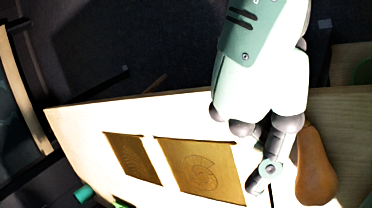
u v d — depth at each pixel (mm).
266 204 484
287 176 341
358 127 236
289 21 93
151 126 590
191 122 494
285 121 112
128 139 687
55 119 1146
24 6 2578
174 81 1449
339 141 261
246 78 107
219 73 119
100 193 1248
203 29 1155
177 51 1324
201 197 592
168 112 525
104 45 1725
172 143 561
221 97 120
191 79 1359
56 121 1149
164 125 555
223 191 530
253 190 130
